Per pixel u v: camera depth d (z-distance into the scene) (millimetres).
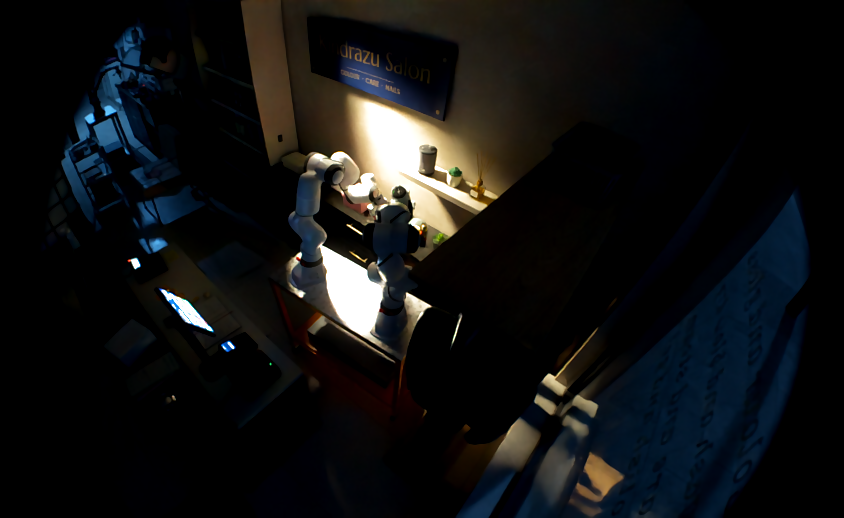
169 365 1237
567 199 1024
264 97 2275
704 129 1095
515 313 695
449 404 1363
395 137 2066
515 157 1652
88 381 2102
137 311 1383
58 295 2540
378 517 1841
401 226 1236
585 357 1817
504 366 1013
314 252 1780
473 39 1443
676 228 1207
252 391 1458
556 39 1243
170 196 3636
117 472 1746
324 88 2205
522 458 1737
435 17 1485
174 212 3453
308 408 1896
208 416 1211
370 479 1981
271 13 1969
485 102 1586
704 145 1123
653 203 1360
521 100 1475
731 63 913
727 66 929
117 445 1862
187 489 1786
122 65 2642
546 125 1470
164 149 3222
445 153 1901
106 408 2006
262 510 1784
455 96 1665
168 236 3197
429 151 1807
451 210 2113
